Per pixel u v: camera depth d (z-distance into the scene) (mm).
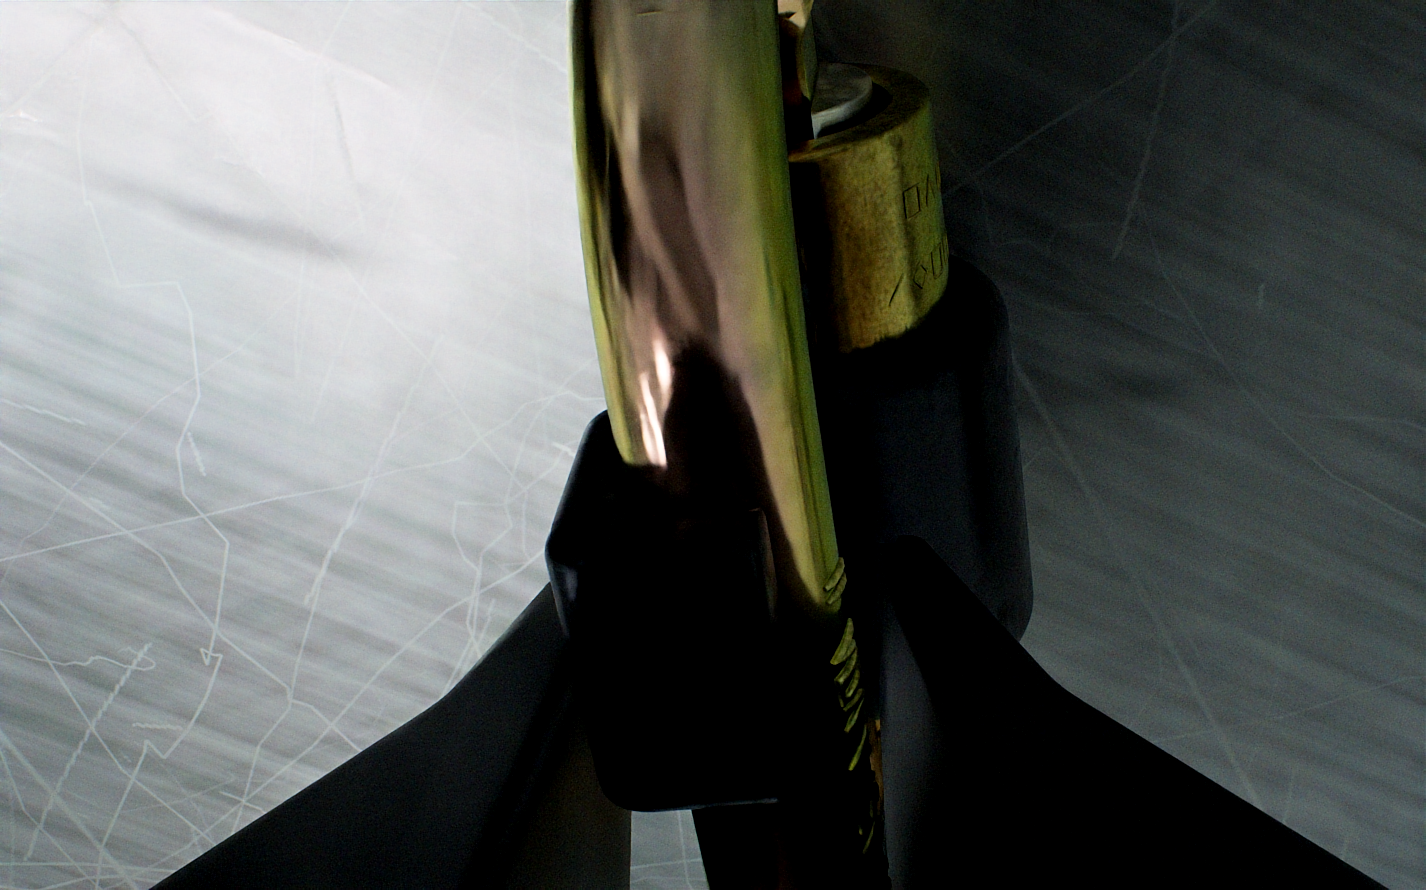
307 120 149
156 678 178
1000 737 91
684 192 86
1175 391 157
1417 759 175
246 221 153
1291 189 147
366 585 171
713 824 102
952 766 91
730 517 90
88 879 191
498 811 84
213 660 176
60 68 148
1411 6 140
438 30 145
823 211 125
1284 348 154
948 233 151
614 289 88
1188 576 166
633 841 185
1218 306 153
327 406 162
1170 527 163
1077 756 89
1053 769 87
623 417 91
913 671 104
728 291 87
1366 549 164
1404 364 154
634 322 88
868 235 127
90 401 163
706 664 91
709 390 88
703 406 89
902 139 126
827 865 102
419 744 91
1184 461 160
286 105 148
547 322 157
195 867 79
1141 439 159
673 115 86
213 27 145
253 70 147
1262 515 162
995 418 136
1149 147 146
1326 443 159
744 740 93
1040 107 145
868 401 128
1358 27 141
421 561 169
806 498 93
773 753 94
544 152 149
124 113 149
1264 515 162
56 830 188
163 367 161
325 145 150
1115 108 145
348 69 147
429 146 149
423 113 148
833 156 123
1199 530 163
